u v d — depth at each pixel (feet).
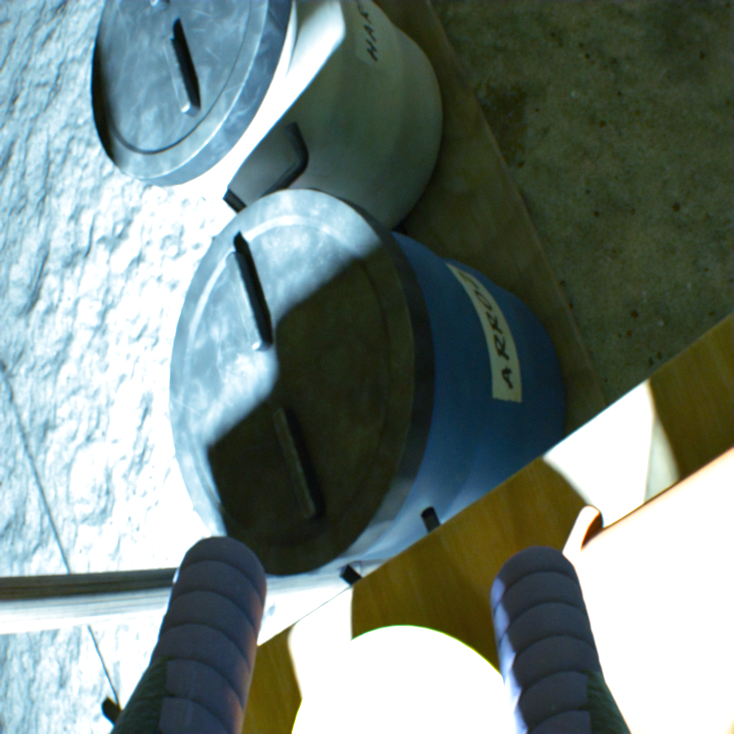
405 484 2.724
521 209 4.103
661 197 4.092
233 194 3.591
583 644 0.354
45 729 6.572
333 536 2.775
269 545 2.922
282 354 2.958
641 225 4.146
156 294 6.059
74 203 6.718
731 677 1.225
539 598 0.378
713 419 1.503
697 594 1.272
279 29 3.177
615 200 4.232
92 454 6.357
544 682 0.338
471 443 3.077
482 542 1.755
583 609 0.380
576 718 0.317
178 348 3.227
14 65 7.512
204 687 0.334
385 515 2.734
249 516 2.994
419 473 2.803
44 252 6.913
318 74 3.478
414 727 1.796
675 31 4.075
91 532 6.315
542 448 3.687
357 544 2.756
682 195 4.028
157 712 0.318
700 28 3.997
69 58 6.967
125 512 6.102
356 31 3.693
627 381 4.143
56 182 6.896
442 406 2.883
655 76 4.133
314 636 1.974
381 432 2.714
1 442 7.112
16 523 6.912
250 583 0.398
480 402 3.080
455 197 4.312
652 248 4.107
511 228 4.128
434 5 4.917
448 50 4.388
